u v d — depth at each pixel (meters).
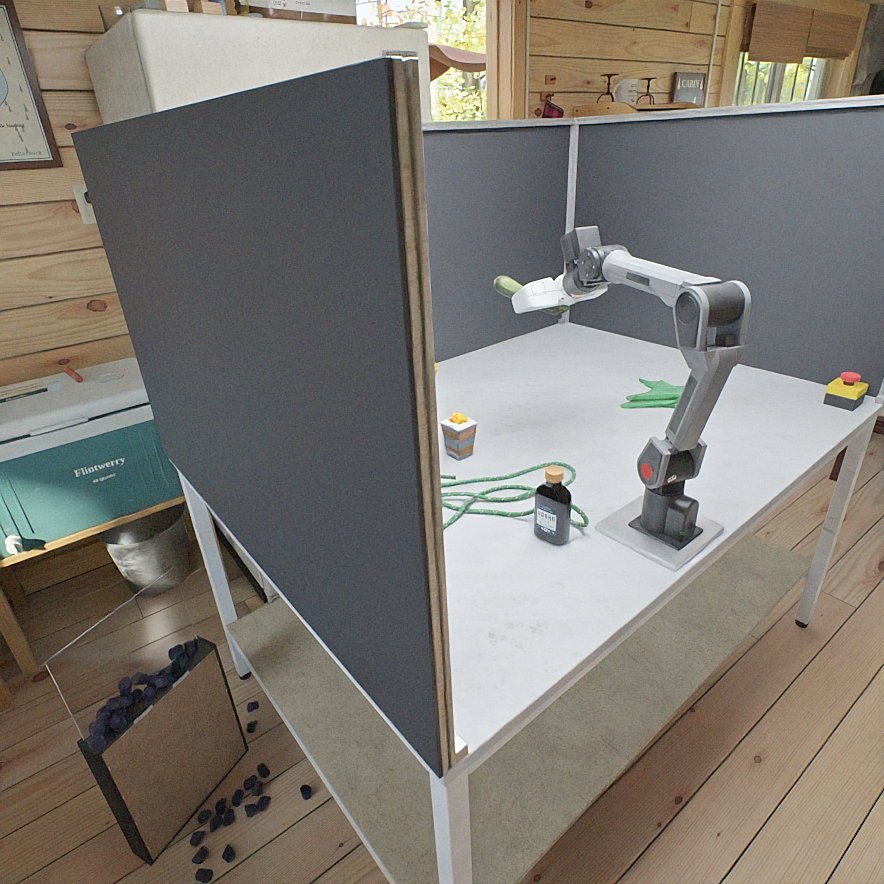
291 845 1.300
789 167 1.471
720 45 3.444
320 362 0.541
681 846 1.263
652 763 1.433
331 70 0.384
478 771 1.202
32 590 2.097
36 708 1.657
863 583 1.955
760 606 1.578
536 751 1.236
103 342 1.974
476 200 1.750
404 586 0.554
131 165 0.829
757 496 1.113
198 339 0.840
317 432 0.600
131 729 1.165
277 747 1.517
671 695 1.343
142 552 1.947
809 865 1.219
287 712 1.349
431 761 0.648
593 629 0.834
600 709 1.319
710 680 1.641
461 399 1.593
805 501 2.395
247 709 1.619
